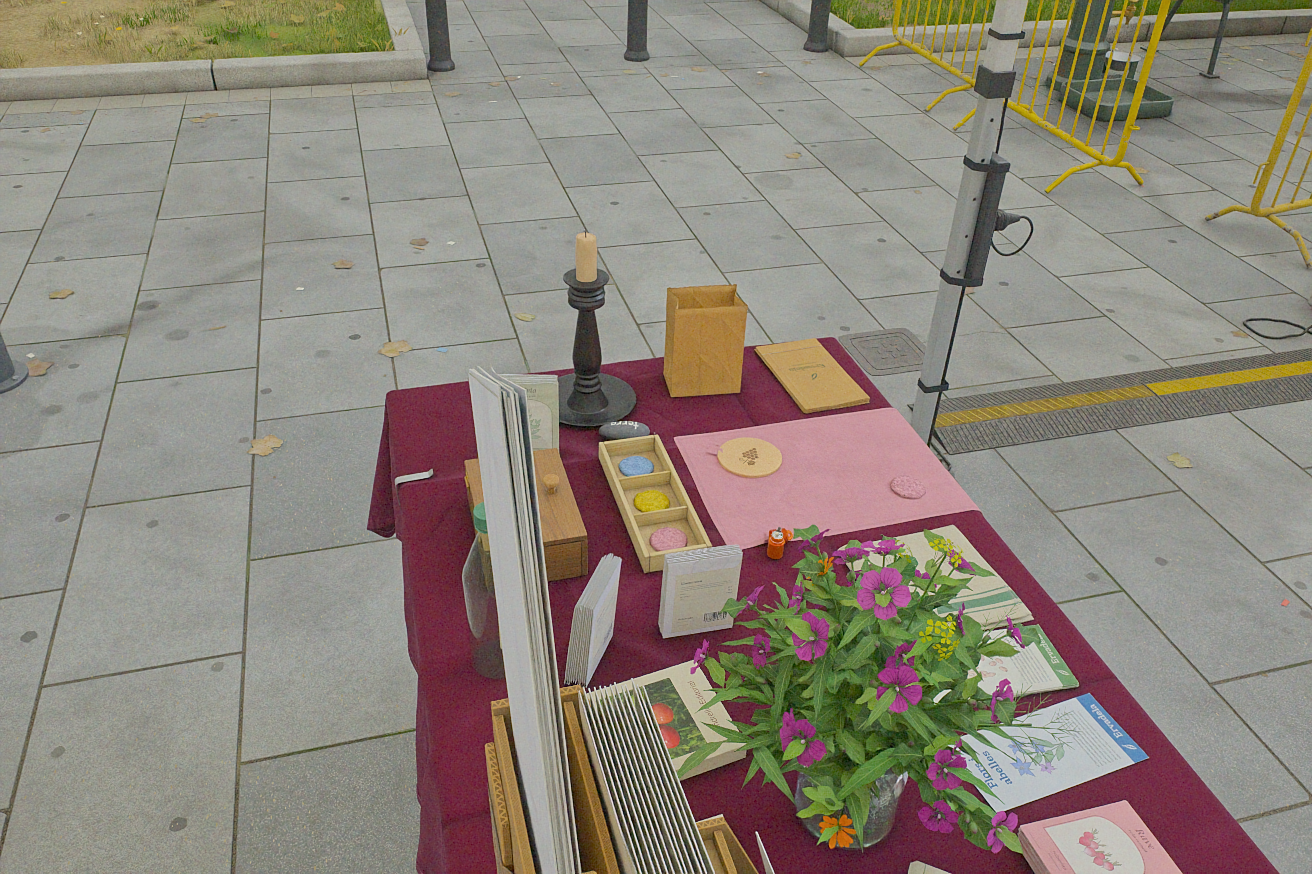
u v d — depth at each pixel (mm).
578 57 5991
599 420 1709
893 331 3487
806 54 6173
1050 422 3046
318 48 5588
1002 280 3825
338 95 5315
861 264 3900
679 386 1768
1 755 2029
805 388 1797
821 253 3968
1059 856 1056
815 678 922
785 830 1105
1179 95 5726
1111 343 3468
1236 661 2321
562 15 6754
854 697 1050
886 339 3445
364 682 2203
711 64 5952
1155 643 2359
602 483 1579
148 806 1947
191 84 5277
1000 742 1204
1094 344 3459
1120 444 2994
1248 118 5433
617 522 1506
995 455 2933
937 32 6212
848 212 4293
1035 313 3624
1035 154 4909
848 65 6012
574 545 1377
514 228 4073
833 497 1566
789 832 1103
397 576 2467
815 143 4945
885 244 4049
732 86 5635
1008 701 899
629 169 4610
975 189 2337
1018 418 3046
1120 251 4057
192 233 3955
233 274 3693
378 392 3105
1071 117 5365
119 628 2308
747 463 1619
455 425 1692
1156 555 2605
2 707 2123
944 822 941
